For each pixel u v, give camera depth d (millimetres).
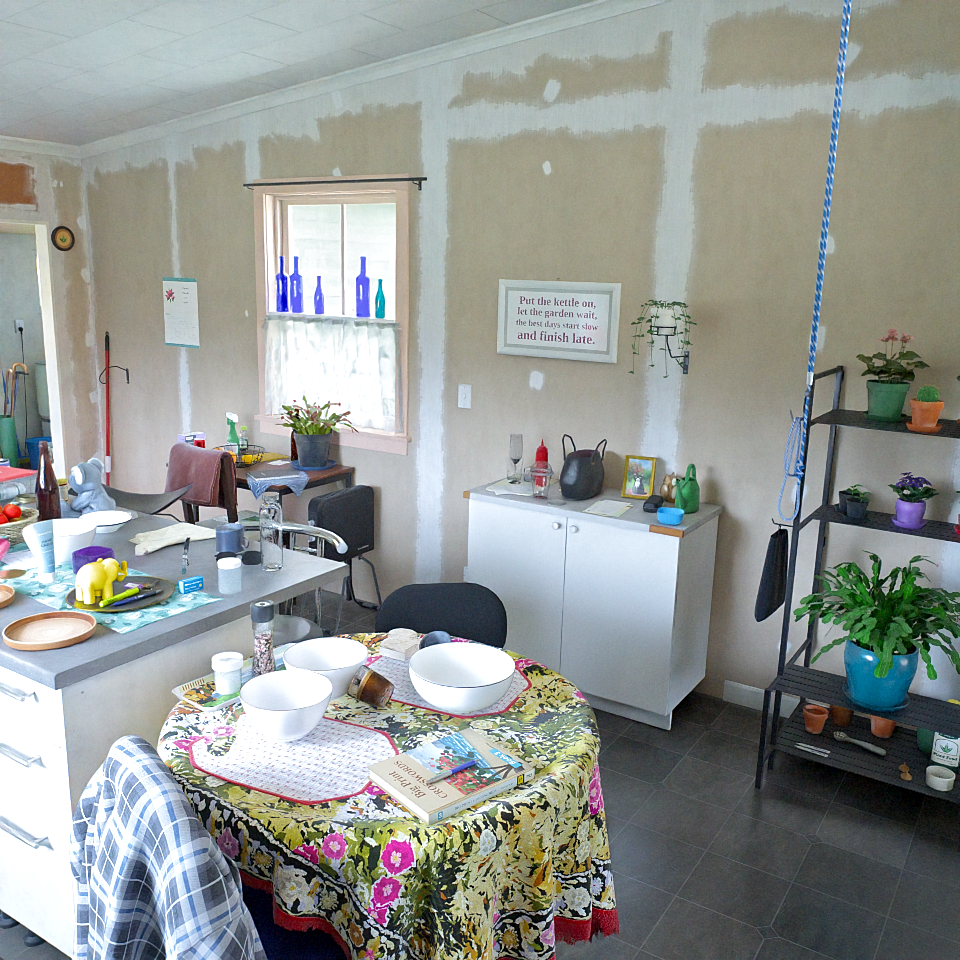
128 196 5461
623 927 2555
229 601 2405
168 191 5268
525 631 3890
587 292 3953
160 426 5671
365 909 1647
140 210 5425
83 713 2060
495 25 3875
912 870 2836
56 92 4397
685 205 3667
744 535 3772
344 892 1672
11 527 2778
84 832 1774
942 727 2948
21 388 8255
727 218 3586
